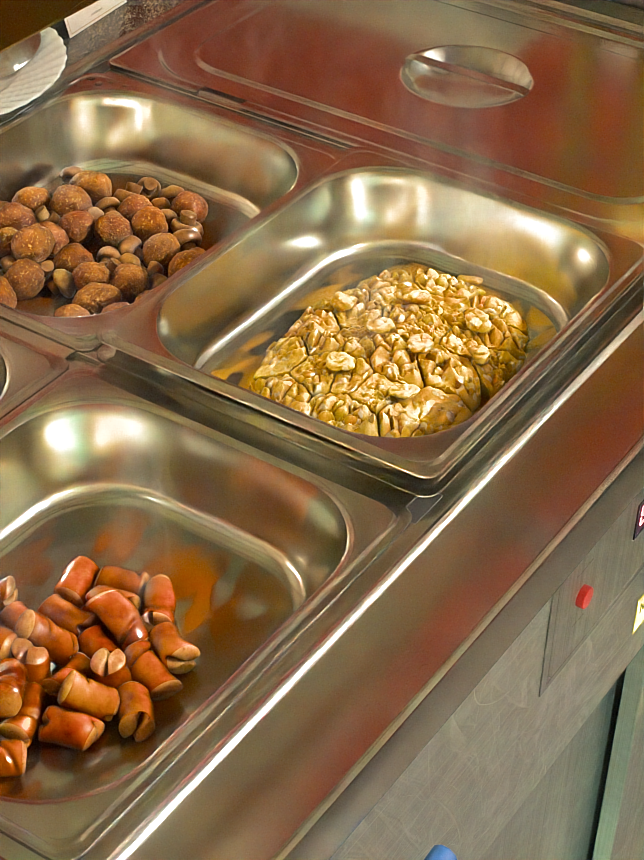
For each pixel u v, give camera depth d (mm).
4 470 1137
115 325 1201
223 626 1084
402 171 1375
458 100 1539
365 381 1228
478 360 1243
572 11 1646
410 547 1051
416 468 1089
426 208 1377
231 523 1145
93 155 1511
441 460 1095
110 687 1014
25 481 1152
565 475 1110
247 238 1297
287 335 1284
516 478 1107
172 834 883
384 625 1002
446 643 992
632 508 1210
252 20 1613
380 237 1389
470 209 1358
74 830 881
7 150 1451
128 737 1012
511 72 1563
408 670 975
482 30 1606
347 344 1244
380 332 1254
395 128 1457
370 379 1226
